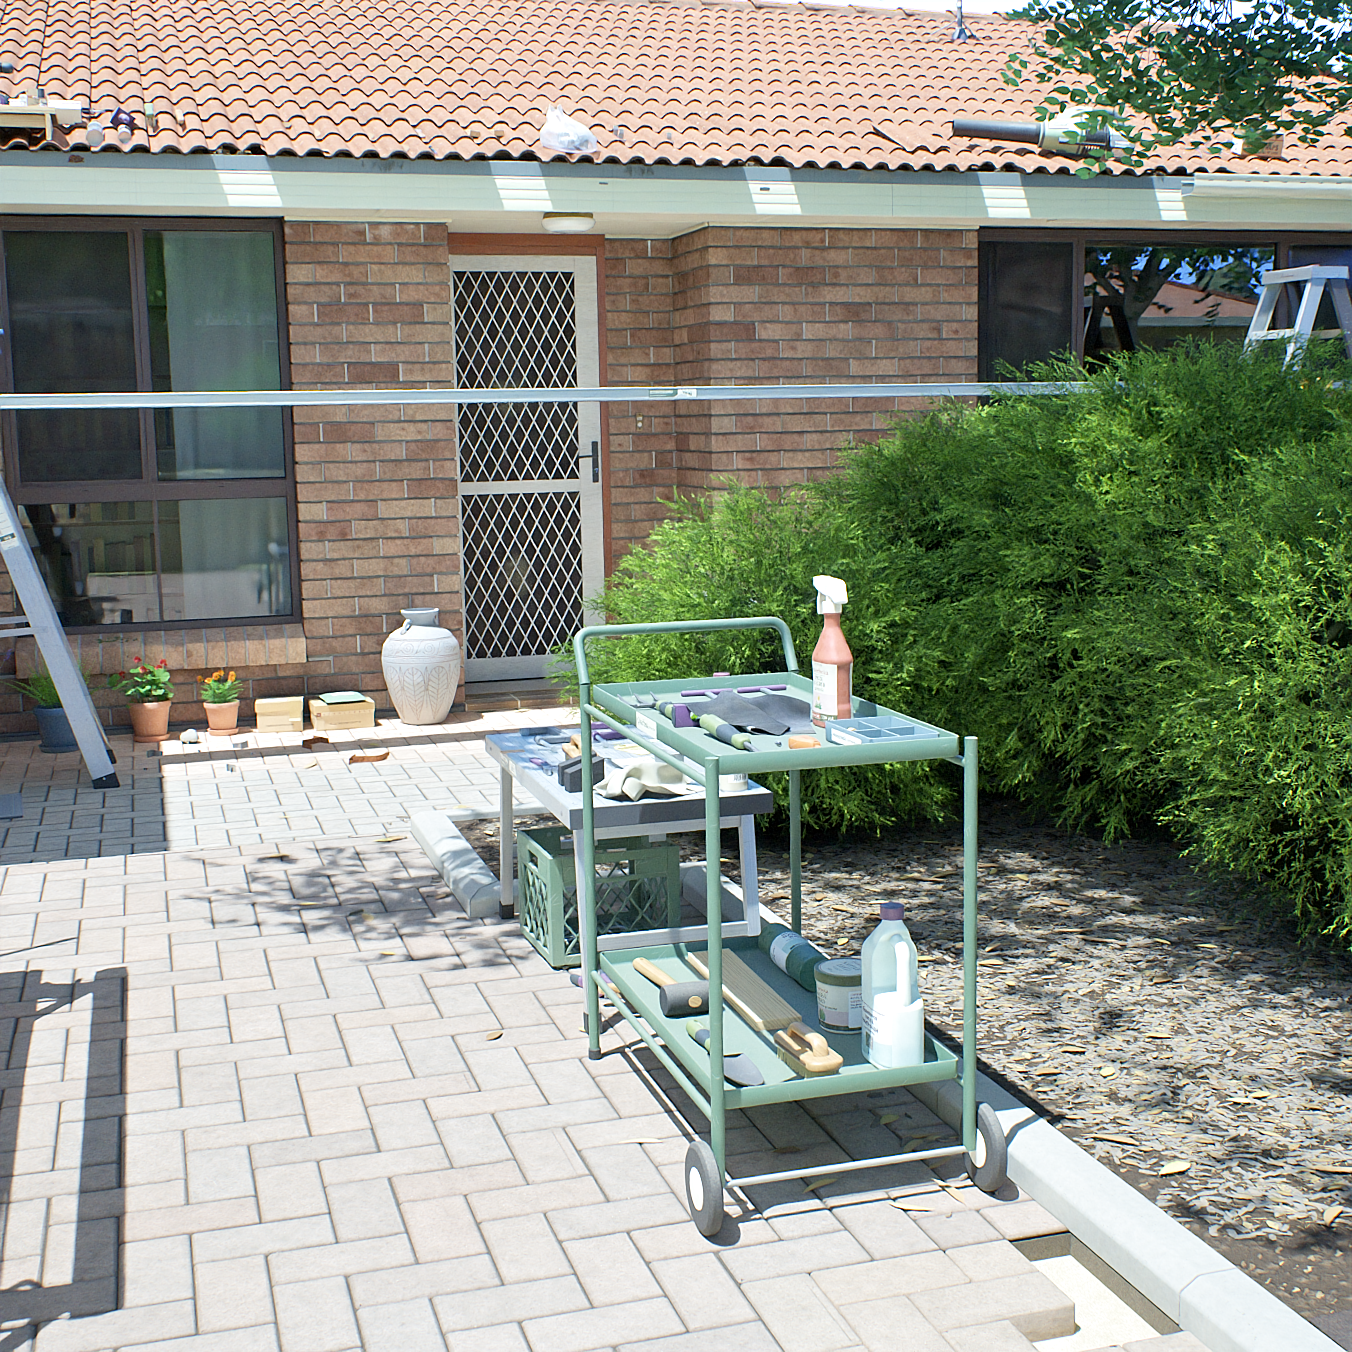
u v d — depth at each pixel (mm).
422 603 8039
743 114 8715
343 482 7876
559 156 7398
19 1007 4112
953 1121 3320
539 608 8823
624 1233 2918
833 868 5063
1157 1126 3195
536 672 8856
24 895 5097
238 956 4472
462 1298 2711
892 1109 3412
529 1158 3219
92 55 8738
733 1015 3365
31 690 7599
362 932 4662
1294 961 4139
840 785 4962
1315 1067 3468
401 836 5707
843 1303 2676
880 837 5402
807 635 5317
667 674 5379
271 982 4264
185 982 4274
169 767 6963
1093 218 8215
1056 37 6674
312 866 5366
